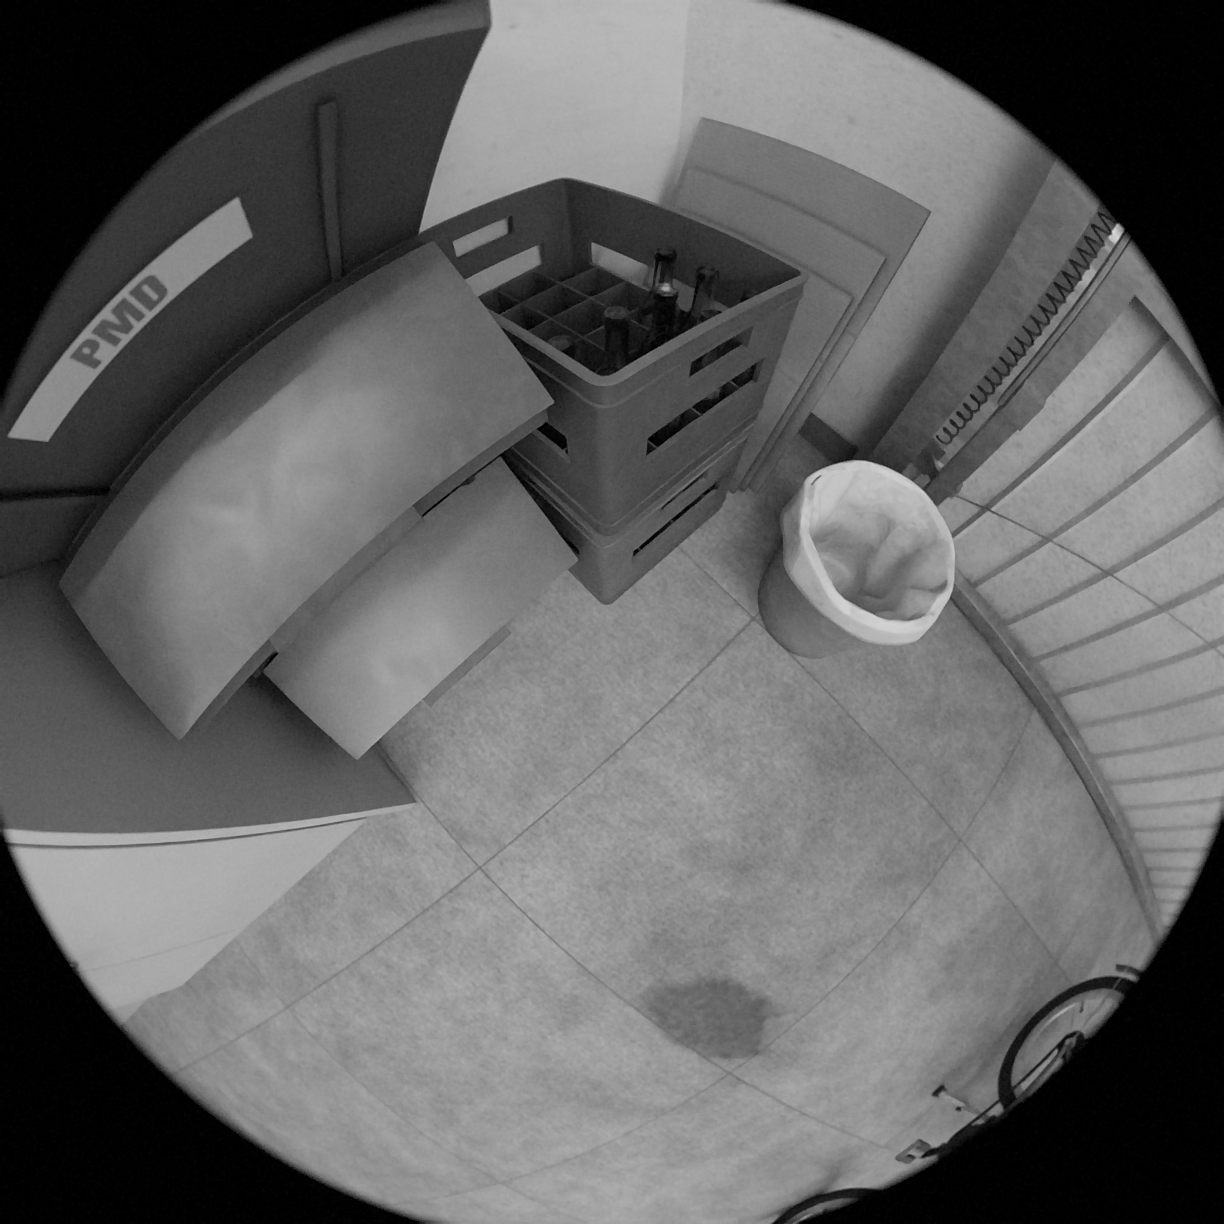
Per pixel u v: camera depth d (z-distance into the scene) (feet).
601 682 2.503
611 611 2.621
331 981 1.909
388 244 0.813
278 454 0.815
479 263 1.682
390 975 1.960
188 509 0.739
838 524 2.314
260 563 0.848
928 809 2.231
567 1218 1.176
